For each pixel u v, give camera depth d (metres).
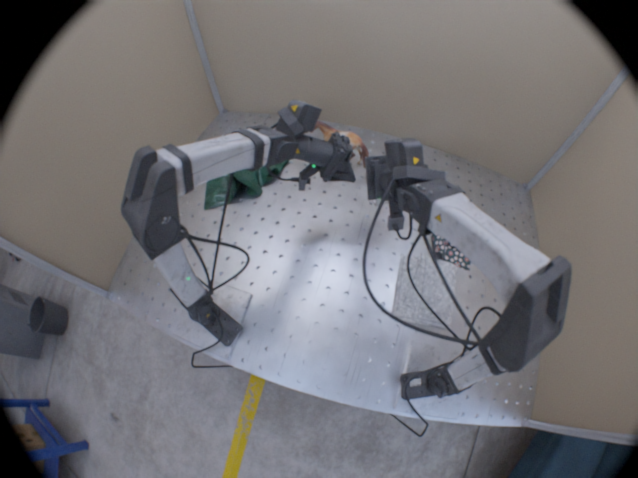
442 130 0.788
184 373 1.188
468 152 0.829
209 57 0.689
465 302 0.647
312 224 0.731
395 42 0.538
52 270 0.394
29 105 0.204
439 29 0.450
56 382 1.033
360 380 0.572
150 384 1.142
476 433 1.067
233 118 0.940
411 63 0.589
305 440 1.083
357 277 0.672
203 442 1.041
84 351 1.165
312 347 0.602
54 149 0.321
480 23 0.382
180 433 1.047
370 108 0.807
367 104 0.794
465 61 0.512
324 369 0.592
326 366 0.595
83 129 0.384
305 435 1.094
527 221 0.764
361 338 0.612
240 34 0.592
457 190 0.328
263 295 0.649
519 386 0.556
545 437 0.758
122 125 0.510
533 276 0.193
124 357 1.187
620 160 0.330
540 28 0.303
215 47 0.645
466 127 0.732
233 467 0.996
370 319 0.630
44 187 0.327
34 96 0.206
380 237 0.719
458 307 0.307
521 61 0.422
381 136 0.890
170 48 0.522
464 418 0.523
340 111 0.857
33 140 0.253
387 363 0.599
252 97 0.871
